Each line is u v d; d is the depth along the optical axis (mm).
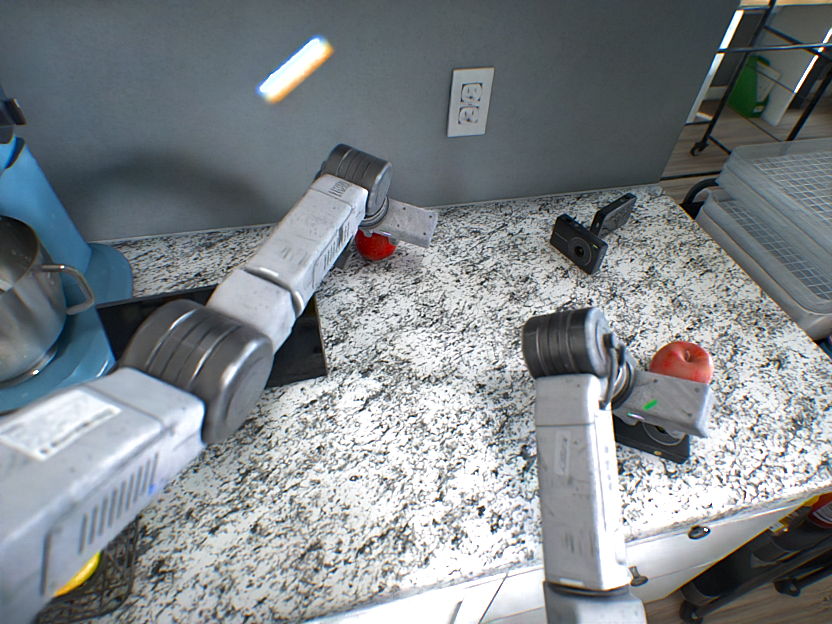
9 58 657
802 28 3047
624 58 853
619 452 639
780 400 705
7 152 609
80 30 653
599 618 395
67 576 278
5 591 231
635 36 830
